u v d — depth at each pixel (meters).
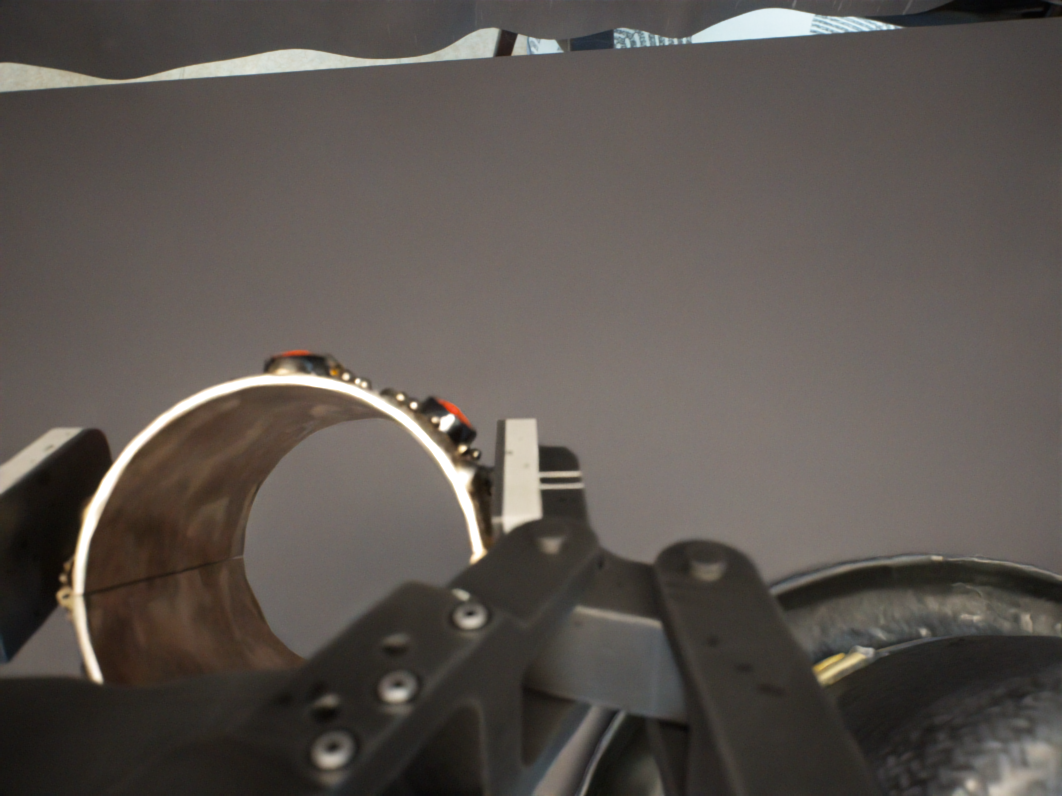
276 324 0.371
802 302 0.389
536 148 0.439
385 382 0.356
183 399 0.348
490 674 0.078
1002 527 0.330
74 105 0.444
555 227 0.409
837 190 0.430
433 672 0.070
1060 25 0.518
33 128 0.433
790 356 0.372
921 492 0.337
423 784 0.087
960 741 0.175
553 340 0.372
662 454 0.342
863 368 0.370
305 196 0.414
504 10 0.483
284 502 0.324
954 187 0.435
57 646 0.292
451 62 0.475
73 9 0.420
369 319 0.374
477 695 0.076
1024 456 0.348
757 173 0.435
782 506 0.331
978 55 0.498
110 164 0.421
